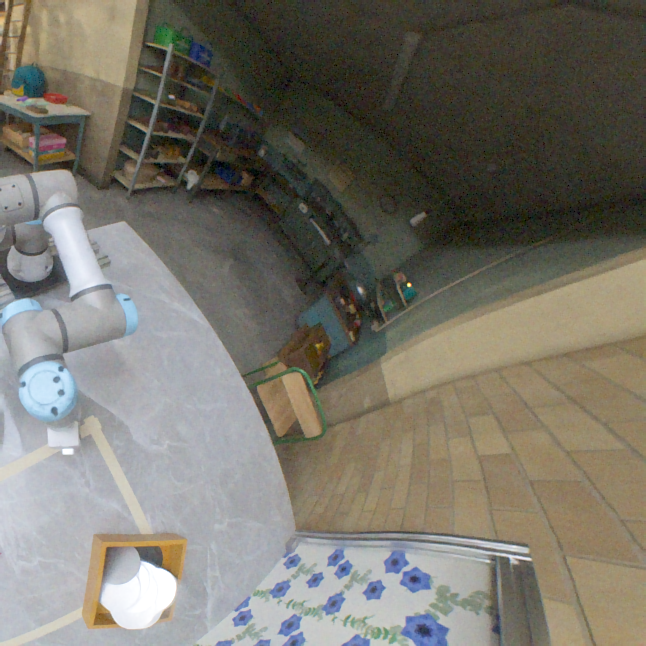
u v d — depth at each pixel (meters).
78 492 0.596
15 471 0.611
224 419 0.624
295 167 1.038
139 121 1.279
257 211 2.130
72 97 1.361
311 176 0.919
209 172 1.964
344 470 0.568
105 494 0.592
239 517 0.557
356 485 0.419
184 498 0.581
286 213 1.746
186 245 1.867
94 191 2.030
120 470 0.604
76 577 0.547
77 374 0.662
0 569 0.557
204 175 1.631
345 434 0.715
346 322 1.004
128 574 0.476
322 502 0.599
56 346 0.320
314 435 0.744
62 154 1.829
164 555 0.539
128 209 1.967
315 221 1.420
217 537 0.549
